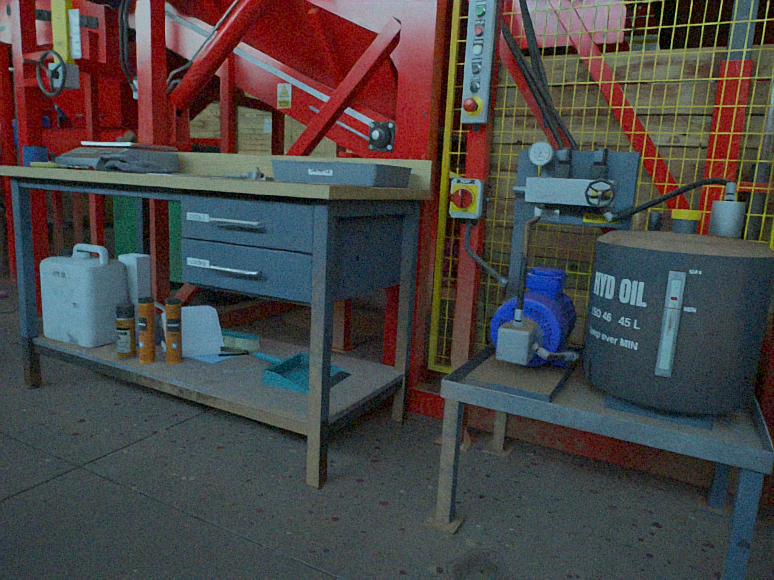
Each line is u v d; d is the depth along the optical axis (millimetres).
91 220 3753
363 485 1680
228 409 1785
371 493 1639
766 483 1699
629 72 2030
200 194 1694
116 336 2034
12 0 3049
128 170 1913
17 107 3159
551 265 2254
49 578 1231
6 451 1762
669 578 1343
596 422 1267
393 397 2107
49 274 2175
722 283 1203
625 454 1879
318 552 1366
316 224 1504
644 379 1286
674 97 1975
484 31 1669
